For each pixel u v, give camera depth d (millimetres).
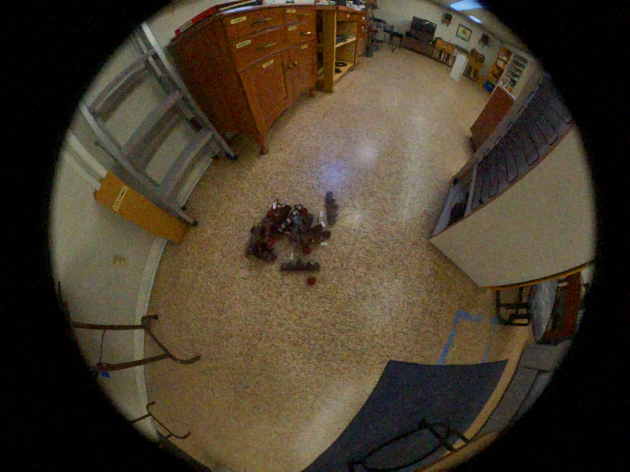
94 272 252
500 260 458
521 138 244
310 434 436
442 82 1617
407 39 2168
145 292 636
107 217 339
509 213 321
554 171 105
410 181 902
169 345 578
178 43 208
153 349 541
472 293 682
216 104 619
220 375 557
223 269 749
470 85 1946
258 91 606
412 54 2259
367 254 772
